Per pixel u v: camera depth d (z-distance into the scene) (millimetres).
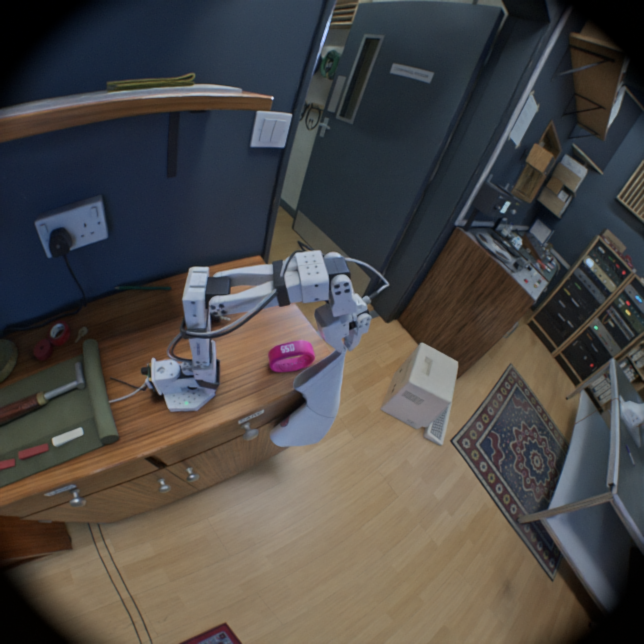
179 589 605
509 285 1191
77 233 346
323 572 816
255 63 334
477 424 1521
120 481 381
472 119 911
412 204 1364
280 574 774
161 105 170
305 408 560
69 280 422
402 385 1265
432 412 1259
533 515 997
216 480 827
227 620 572
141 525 730
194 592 617
